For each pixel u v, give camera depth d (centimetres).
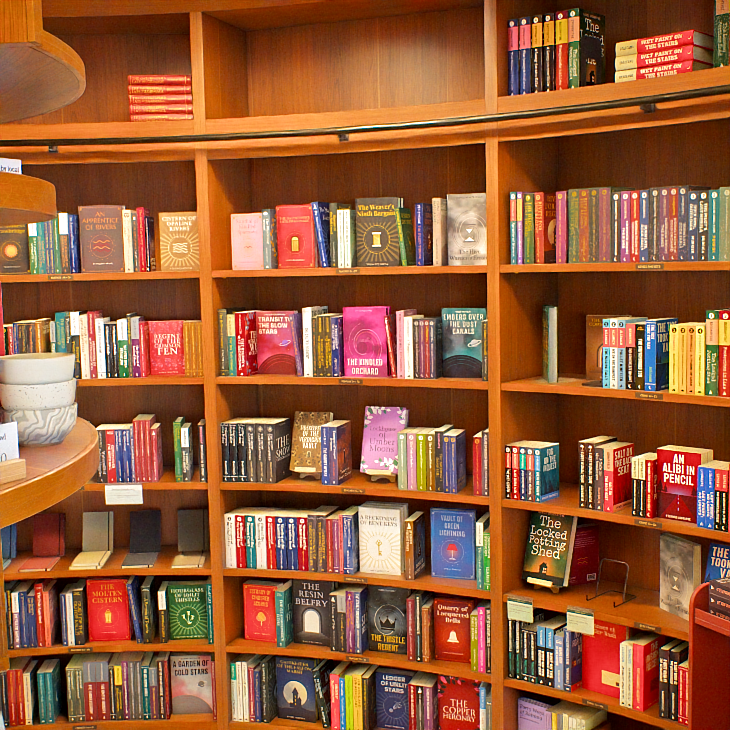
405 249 355.2
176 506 417.5
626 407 350.1
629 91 306.3
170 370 389.5
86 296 407.1
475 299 377.7
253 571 383.2
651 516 316.3
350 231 361.8
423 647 367.3
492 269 338.7
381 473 372.1
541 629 344.5
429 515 392.4
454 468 354.8
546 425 362.9
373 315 364.4
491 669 353.8
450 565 367.1
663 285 337.0
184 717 396.8
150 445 384.7
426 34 373.4
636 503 319.0
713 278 325.5
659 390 313.4
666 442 341.4
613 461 323.0
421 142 346.1
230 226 387.0
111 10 366.7
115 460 385.7
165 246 379.1
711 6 318.0
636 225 310.7
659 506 316.8
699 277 328.6
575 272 358.5
